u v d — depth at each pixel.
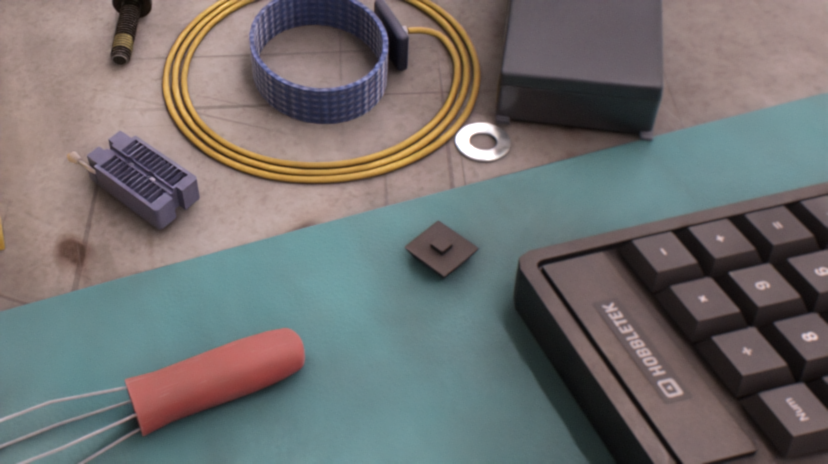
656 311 0.331
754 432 0.300
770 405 0.296
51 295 0.390
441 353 0.348
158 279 0.386
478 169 0.406
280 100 0.439
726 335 0.312
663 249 0.337
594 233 0.375
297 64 0.465
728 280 0.329
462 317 0.357
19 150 0.449
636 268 0.338
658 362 0.314
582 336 0.321
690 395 0.306
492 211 0.388
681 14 0.455
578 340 0.320
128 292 0.383
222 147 0.430
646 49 0.405
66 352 0.368
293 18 0.480
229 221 0.404
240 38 0.484
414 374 0.344
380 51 0.453
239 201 0.411
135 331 0.370
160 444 0.338
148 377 0.338
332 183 0.411
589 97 0.401
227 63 0.472
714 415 0.301
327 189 0.409
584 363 0.315
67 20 0.512
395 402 0.338
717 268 0.334
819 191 0.357
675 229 0.350
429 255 0.369
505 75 0.406
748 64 0.428
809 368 0.307
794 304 0.321
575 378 0.325
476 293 0.363
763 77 0.422
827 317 0.319
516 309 0.355
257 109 0.447
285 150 0.427
